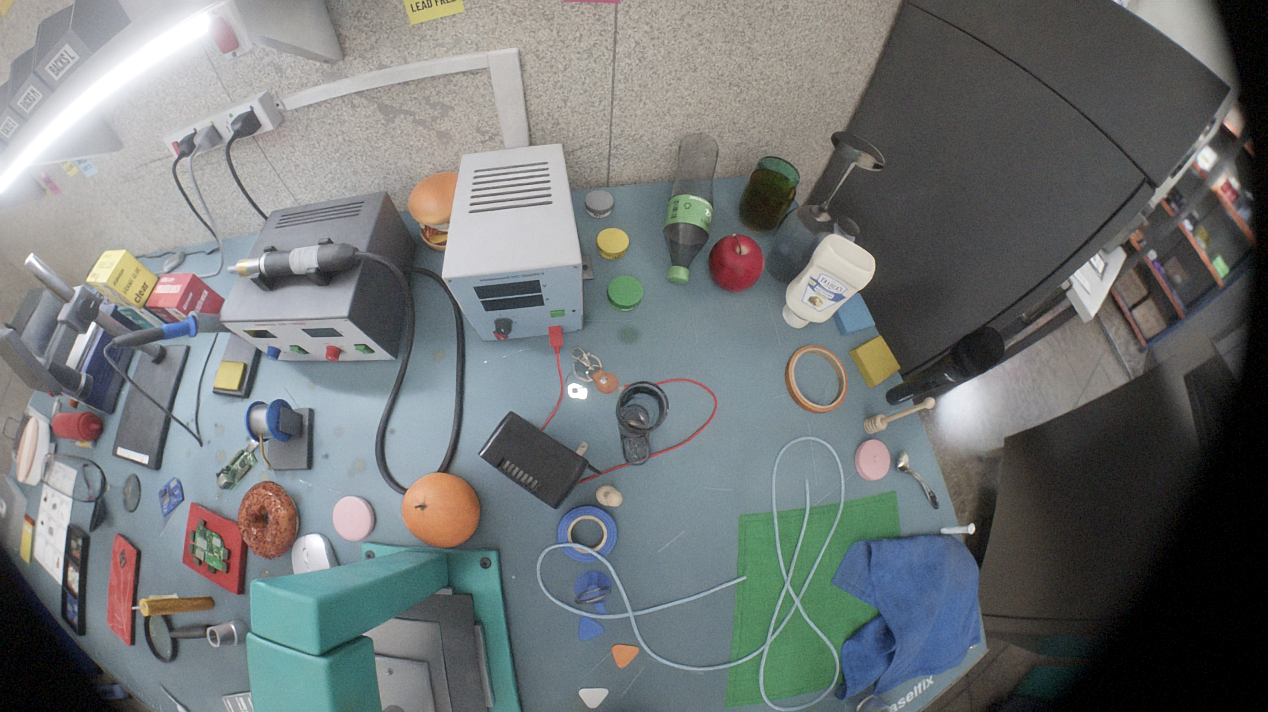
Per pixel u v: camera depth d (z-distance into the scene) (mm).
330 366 370
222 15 129
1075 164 161
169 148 333
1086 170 148
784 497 274
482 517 273
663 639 188
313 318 286
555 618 206
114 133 284
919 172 416
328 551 214
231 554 177
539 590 226
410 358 387
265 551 185
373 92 413
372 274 352
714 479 297
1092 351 783
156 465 211
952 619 111
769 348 394
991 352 190
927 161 397
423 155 511
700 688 147
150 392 276
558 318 382
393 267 321
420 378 371
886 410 319
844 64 468
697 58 452
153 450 221
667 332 415
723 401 354
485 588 216
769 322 418
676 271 442
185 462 238
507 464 272
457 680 145
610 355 397
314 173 488
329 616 84
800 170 661
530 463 260
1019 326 877
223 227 521
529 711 135
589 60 438
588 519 275
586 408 355
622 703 142
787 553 232
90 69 99
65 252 388
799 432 320
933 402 225
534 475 253
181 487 213
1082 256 160
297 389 343
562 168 392
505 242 320
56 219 310
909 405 317
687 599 213
